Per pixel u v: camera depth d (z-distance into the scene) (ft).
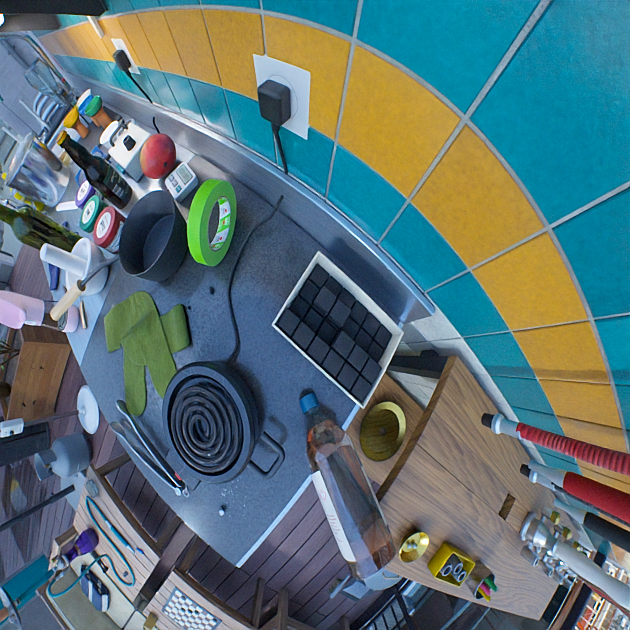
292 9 0.287
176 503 1.041
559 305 0.318
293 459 1.098
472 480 0.865
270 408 1.128
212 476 0.864
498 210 0.355
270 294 1.193
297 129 0.676
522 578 0.716
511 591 0.706
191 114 0.973
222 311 1.180
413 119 0.374
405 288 0.932
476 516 0.831
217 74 0.600
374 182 0.653
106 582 2.181
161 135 1.105
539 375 0.519
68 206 1.311
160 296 1.186
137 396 1.102
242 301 1.187
